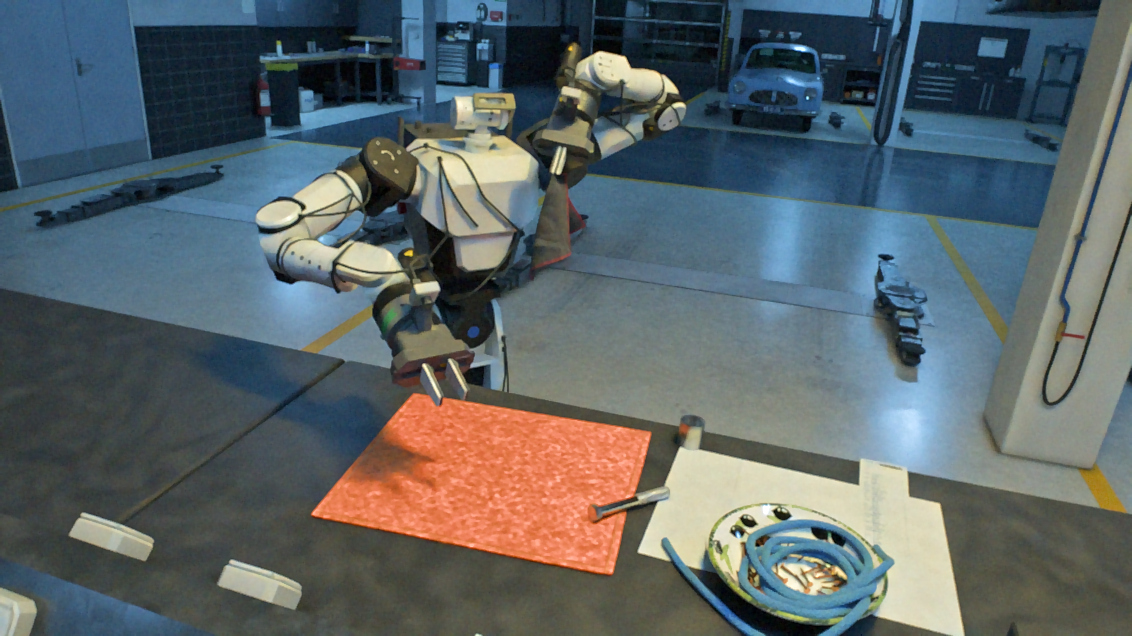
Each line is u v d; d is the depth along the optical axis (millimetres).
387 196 1496
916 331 4242
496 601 917
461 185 1505
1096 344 2936
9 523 838
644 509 1107
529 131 1697
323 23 12479
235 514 1041
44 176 6782
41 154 6718
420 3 13005
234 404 1324
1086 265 2848
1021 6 3977
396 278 1143
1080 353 2966
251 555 966
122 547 859
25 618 745
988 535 1087
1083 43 16869
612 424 1334
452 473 1159
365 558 975
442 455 1204
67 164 6991
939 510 1139
